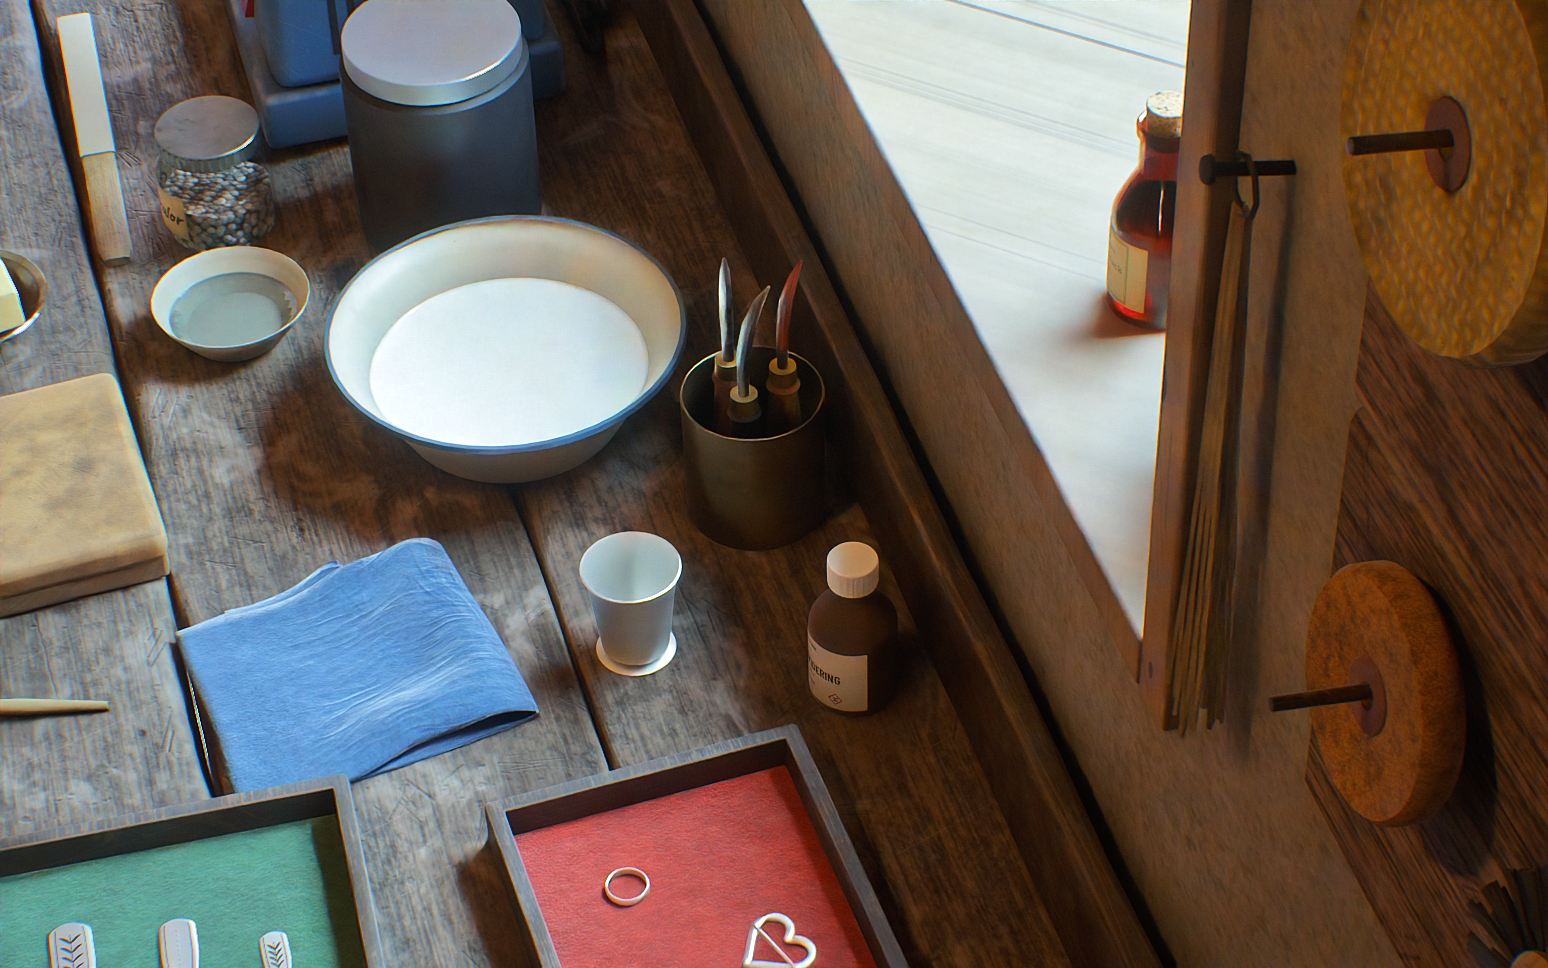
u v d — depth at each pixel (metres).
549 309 2.002
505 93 2.017
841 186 1.924
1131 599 1.520
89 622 1.868
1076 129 1.778
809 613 1.783
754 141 2.043
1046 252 1.704
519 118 2.042
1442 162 0.966
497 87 2.016
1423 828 1.180
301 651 1.839
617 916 1.690
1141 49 1.829
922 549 1.789
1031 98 1.800
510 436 1.920
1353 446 1.168
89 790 1.776
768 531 1.885
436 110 2.002
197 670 1.833
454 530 1.915
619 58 2.246
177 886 1.712
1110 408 1.615
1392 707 1.117
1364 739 1.140
